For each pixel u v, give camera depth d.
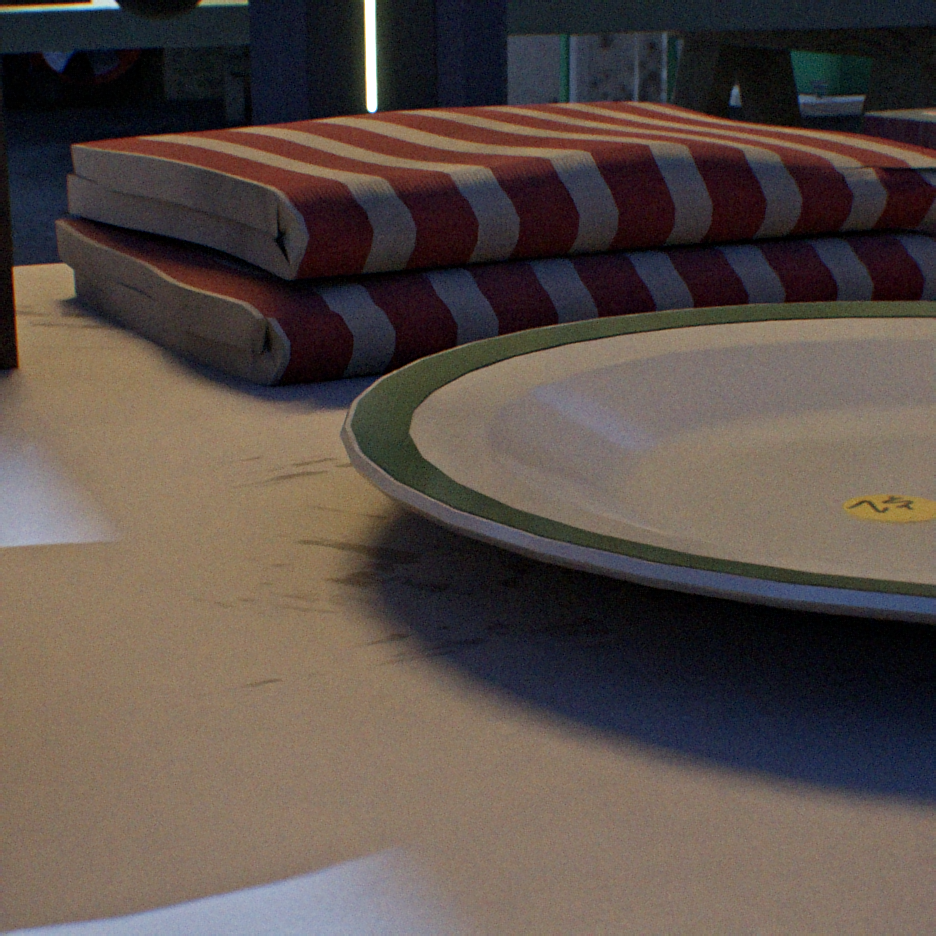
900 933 0.241
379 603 0.362
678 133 0.635
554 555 0.315
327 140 0.639
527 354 0.462
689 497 0.402
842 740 0.299
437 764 0.292
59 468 0.454
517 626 0.349
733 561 0.309
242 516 0.416
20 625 0.352
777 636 0.343
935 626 0.338
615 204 0.563
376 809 0.277
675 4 1.972
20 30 1.756
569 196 0.556
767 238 0.607
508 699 0.317
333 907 0.250
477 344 0.464
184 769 0.291
